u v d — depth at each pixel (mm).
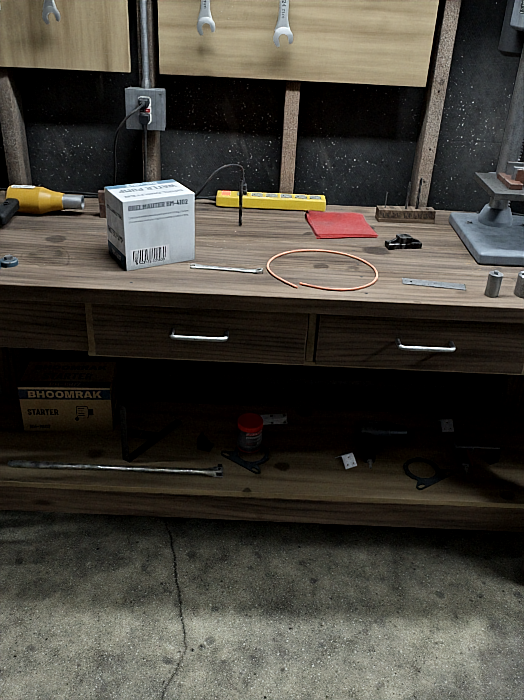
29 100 1968
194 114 1983
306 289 1461
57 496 1876
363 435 2036
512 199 1562
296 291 1450
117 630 1732
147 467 1902
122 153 2040
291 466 1962
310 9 1744
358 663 1680
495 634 1772
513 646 1742
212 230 1758
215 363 2394
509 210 1783
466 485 1923
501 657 1712
